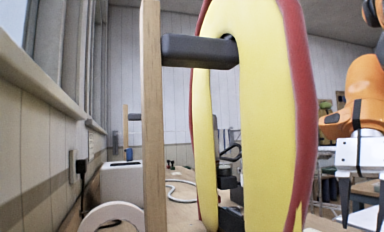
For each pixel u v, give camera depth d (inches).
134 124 111.51
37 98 12.71
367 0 23.85
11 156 9.09
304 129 8.99
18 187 9.61
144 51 13.85
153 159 13.31
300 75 9.01
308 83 8.91
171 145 116.48
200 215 20.04
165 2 115.48
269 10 10.96
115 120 108.75
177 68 122.24
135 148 110.40
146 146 13.27
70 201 21.12
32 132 11.82
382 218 12.21
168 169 67.66
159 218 13.04
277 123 10.36
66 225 16.22
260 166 11.58
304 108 8.91
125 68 113.04
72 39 26.27
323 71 159.07
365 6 24.53
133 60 114.82
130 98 112.25
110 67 110.65
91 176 40.24
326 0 115.98
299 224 9.26
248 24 12.67
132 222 14.51
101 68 92.38
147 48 13.93
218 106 127.91
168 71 120.36
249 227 12.56
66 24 26.19
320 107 149.29
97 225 13.70
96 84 89.40
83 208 24.24
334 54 165.50
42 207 12.81
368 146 14.44
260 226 11.52
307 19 137.51
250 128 12.40
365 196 66.03
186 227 20.86
